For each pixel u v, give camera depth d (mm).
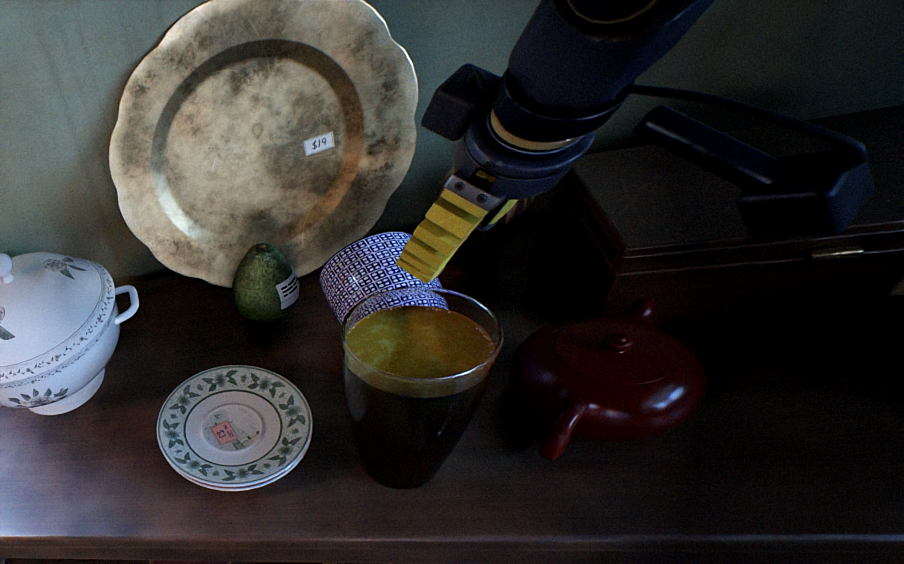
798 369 384
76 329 506
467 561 469
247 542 442
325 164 560
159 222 626
